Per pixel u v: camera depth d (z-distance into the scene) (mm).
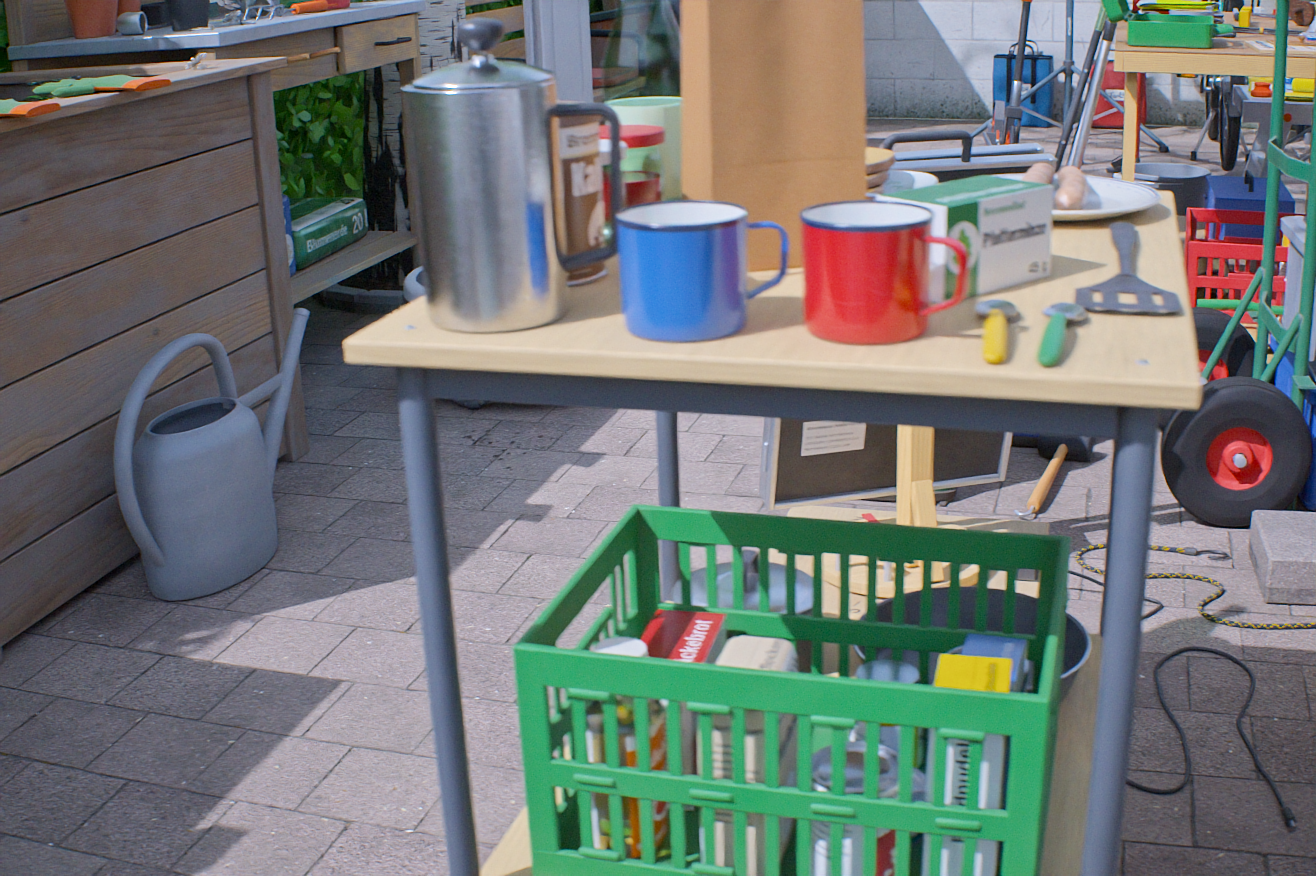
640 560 1422
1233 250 3066
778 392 978
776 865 1145
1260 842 1661
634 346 983
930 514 2239
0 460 2189
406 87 1020
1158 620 2216
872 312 955
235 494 2428
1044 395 900
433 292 1035
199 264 2672
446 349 1007
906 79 7589
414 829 1773
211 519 2391
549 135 1008
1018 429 939
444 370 1043
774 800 1125
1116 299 1041
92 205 2362
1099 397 890
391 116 4118
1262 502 2489
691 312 976
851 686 1075
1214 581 2316
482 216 998
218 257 2730
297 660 2199
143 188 2492
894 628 1373
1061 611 1169
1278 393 2437
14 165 2171
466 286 1015
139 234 2492
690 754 1283
